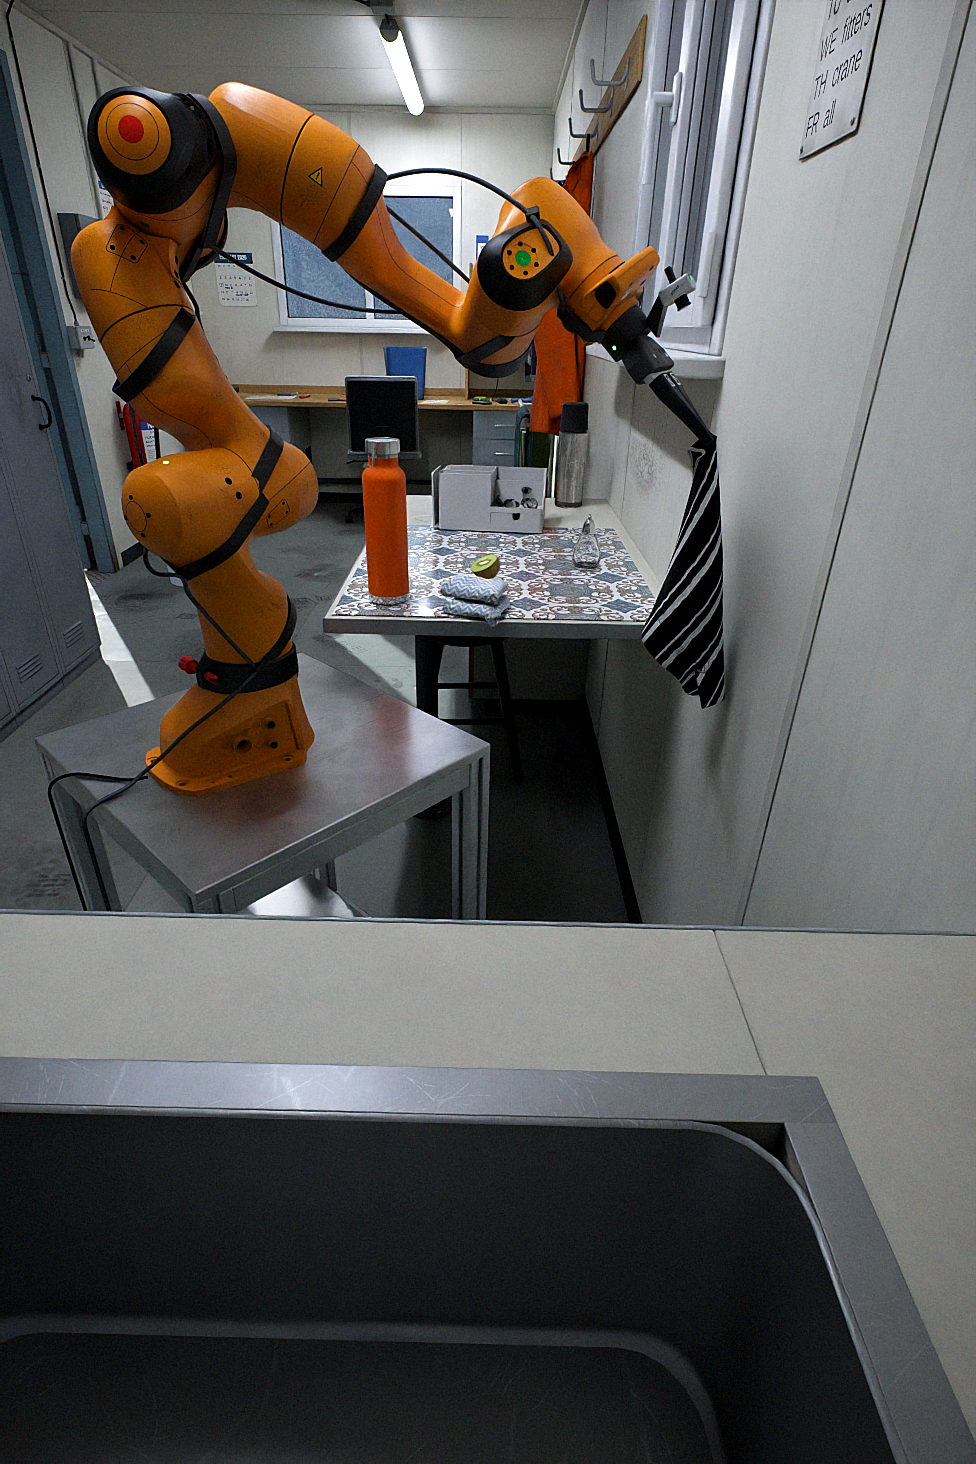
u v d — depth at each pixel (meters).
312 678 1.233
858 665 0.689
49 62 3.254
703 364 1.101
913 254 0.614
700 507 0.943
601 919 1.690
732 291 1.075
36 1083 0.323
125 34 3.355
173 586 3.735
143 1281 0.360
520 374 5.074
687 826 1.249
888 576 0.641
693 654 1.013
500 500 1.812
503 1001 0.369
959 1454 0.221
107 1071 0.329
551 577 1.483
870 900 0.659
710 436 0.914
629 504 1.822
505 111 4.383
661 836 1.427
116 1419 0.339
